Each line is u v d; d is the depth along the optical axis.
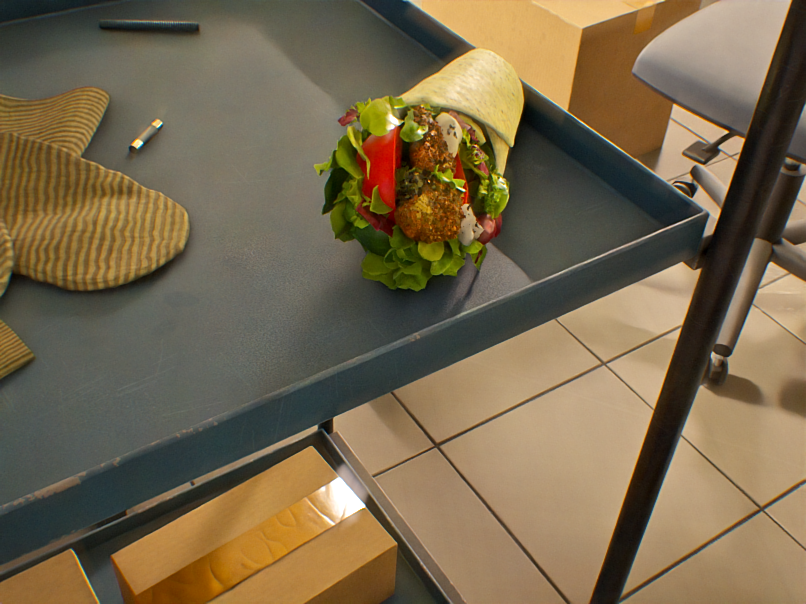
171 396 0.416
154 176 0.541
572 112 1.766
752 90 1.281
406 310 0.466
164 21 0.688
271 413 0.388
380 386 0.421
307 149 0.570
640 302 1.652
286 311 0.461
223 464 0.391
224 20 0.695
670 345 1.574
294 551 0.966
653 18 1.756
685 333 0.548
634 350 1.563
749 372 1.535
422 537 1.267
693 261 0.522
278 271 0.483
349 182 0.431
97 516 0.366
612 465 1.376
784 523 1.314
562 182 0.557
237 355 0.437
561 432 1.419
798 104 0.439
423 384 1.478
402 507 1.301
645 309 1.639
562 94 1.748
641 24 1.742
